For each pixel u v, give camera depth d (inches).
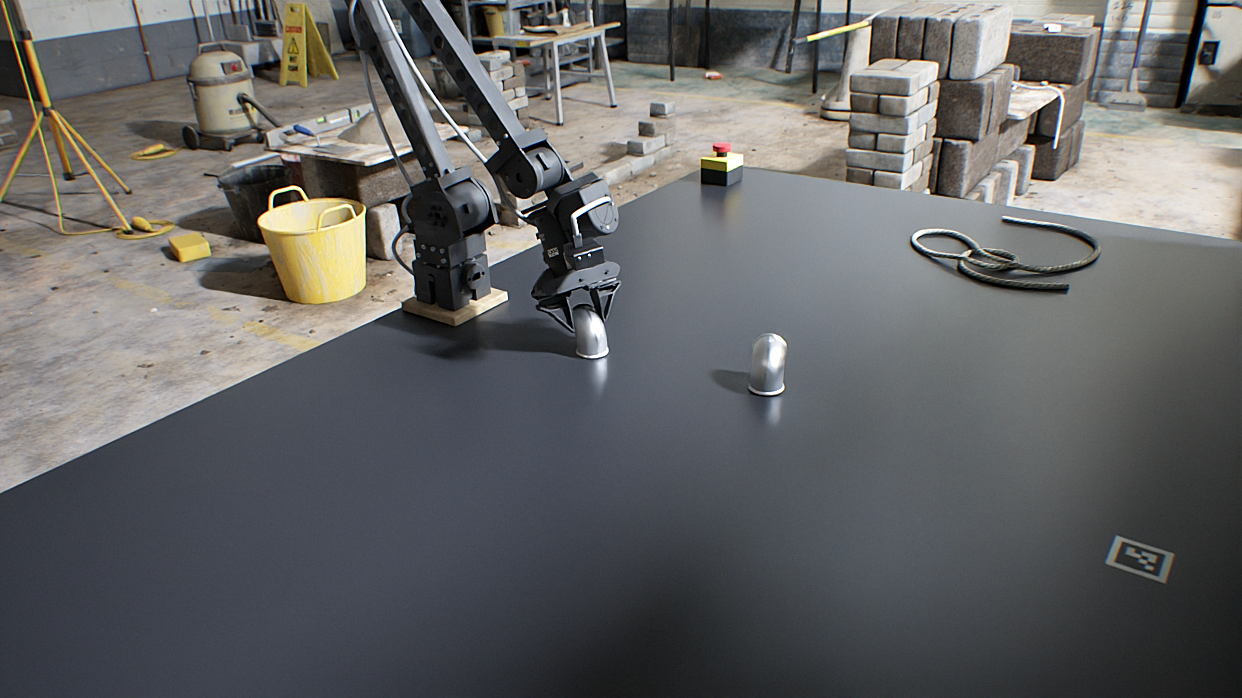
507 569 35.66
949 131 136.63
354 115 160.15
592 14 296.80
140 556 37.26
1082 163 182.17
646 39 298.28
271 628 33.28
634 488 40.10
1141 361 48.40
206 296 138.90
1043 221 68.01
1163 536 35.81
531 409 46.52
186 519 39.38
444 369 50.79
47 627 33.78
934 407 45.11
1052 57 167.62
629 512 38.58
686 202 75.39
